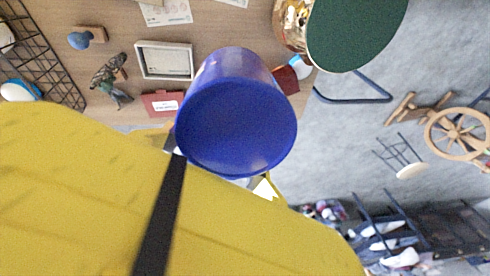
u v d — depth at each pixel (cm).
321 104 169.0
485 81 173.1
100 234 5.8
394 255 244.3
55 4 31.3
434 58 148.8
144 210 6.9
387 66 148.9
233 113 10.7
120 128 161.1
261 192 14.4
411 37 134.1
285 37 29.7
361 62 23.0
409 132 215.5
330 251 10.3
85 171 6.9
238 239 7.9
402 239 269.4
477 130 229.4
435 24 129.4
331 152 225.4
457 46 143.7
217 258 7.1
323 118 182.2
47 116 7.9
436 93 176.5
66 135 7.6
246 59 13.2
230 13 35.2
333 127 193.4
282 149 12.5
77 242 5.4
